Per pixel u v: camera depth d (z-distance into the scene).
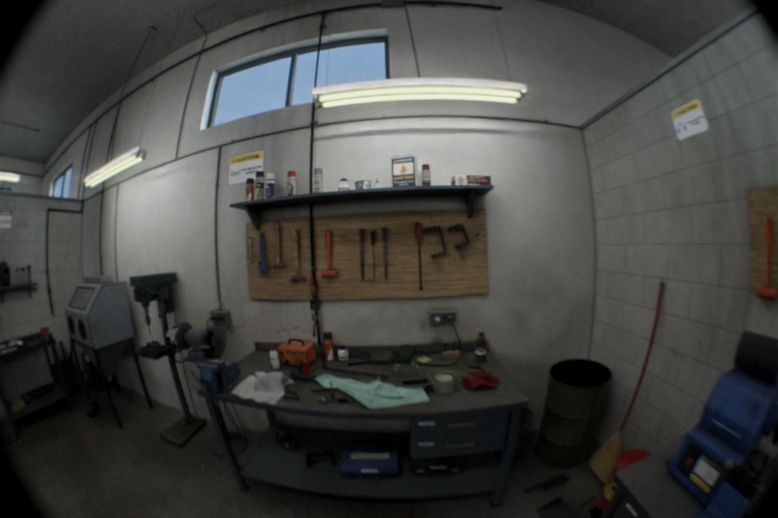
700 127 0.631
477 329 1.885
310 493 1.352
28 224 0.985
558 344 1.865
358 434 1.873
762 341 0.242
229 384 1.276
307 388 1.378
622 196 1.432
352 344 1.925
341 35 1.854
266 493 1.273
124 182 1.973
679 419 0.752
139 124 1.940
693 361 0.768
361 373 1.587
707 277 0.735
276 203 1.764
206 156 1.915
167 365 2.025
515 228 1.845
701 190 0.734
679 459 0.385
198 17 1.547
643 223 1.249
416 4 1.783
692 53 0.461
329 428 1.967
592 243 1.821
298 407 1.169
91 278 1.601
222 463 1.469
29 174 1.600
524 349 1.878
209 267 1.951
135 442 1.278
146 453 1.220
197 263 1.956
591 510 0.848
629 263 1.412
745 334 0.338
